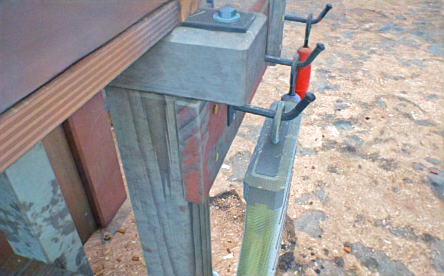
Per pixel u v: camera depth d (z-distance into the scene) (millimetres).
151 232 348
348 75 2166
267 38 451
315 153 1563
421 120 1768
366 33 2733
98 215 1175
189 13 233
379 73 2185
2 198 400
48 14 121
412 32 2746
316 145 1609
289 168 308
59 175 983
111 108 267
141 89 245
